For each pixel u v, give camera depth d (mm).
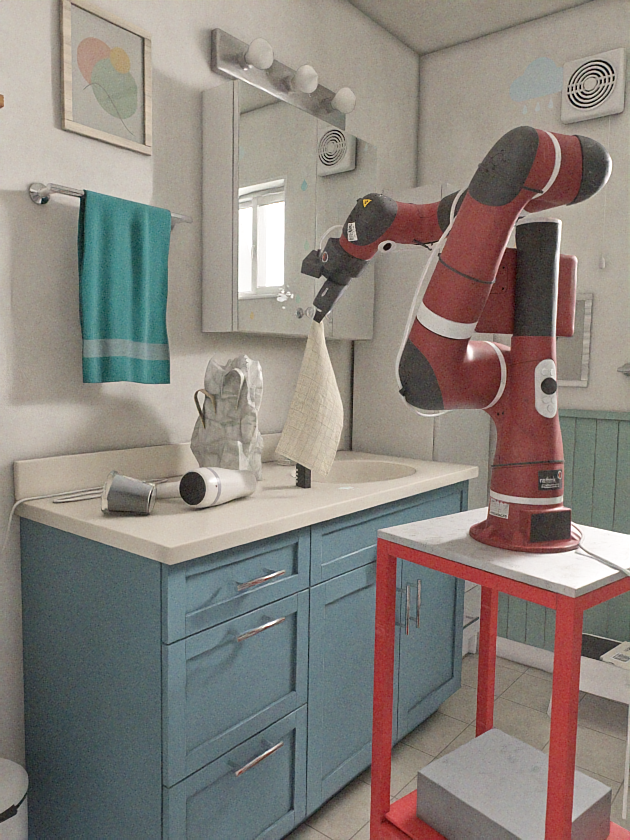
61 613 1369
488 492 2574
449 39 2510
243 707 1324
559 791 1018
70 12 1459
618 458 2258
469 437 2391
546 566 1089
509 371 1235
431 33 2467
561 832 1019
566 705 1003
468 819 1237
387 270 2289
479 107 2506
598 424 2293
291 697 1432
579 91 2221
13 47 1382
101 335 1496
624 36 2175
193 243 1797
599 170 1041
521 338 1210
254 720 1341
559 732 1014
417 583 1771
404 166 2612
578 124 2282
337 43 2229
